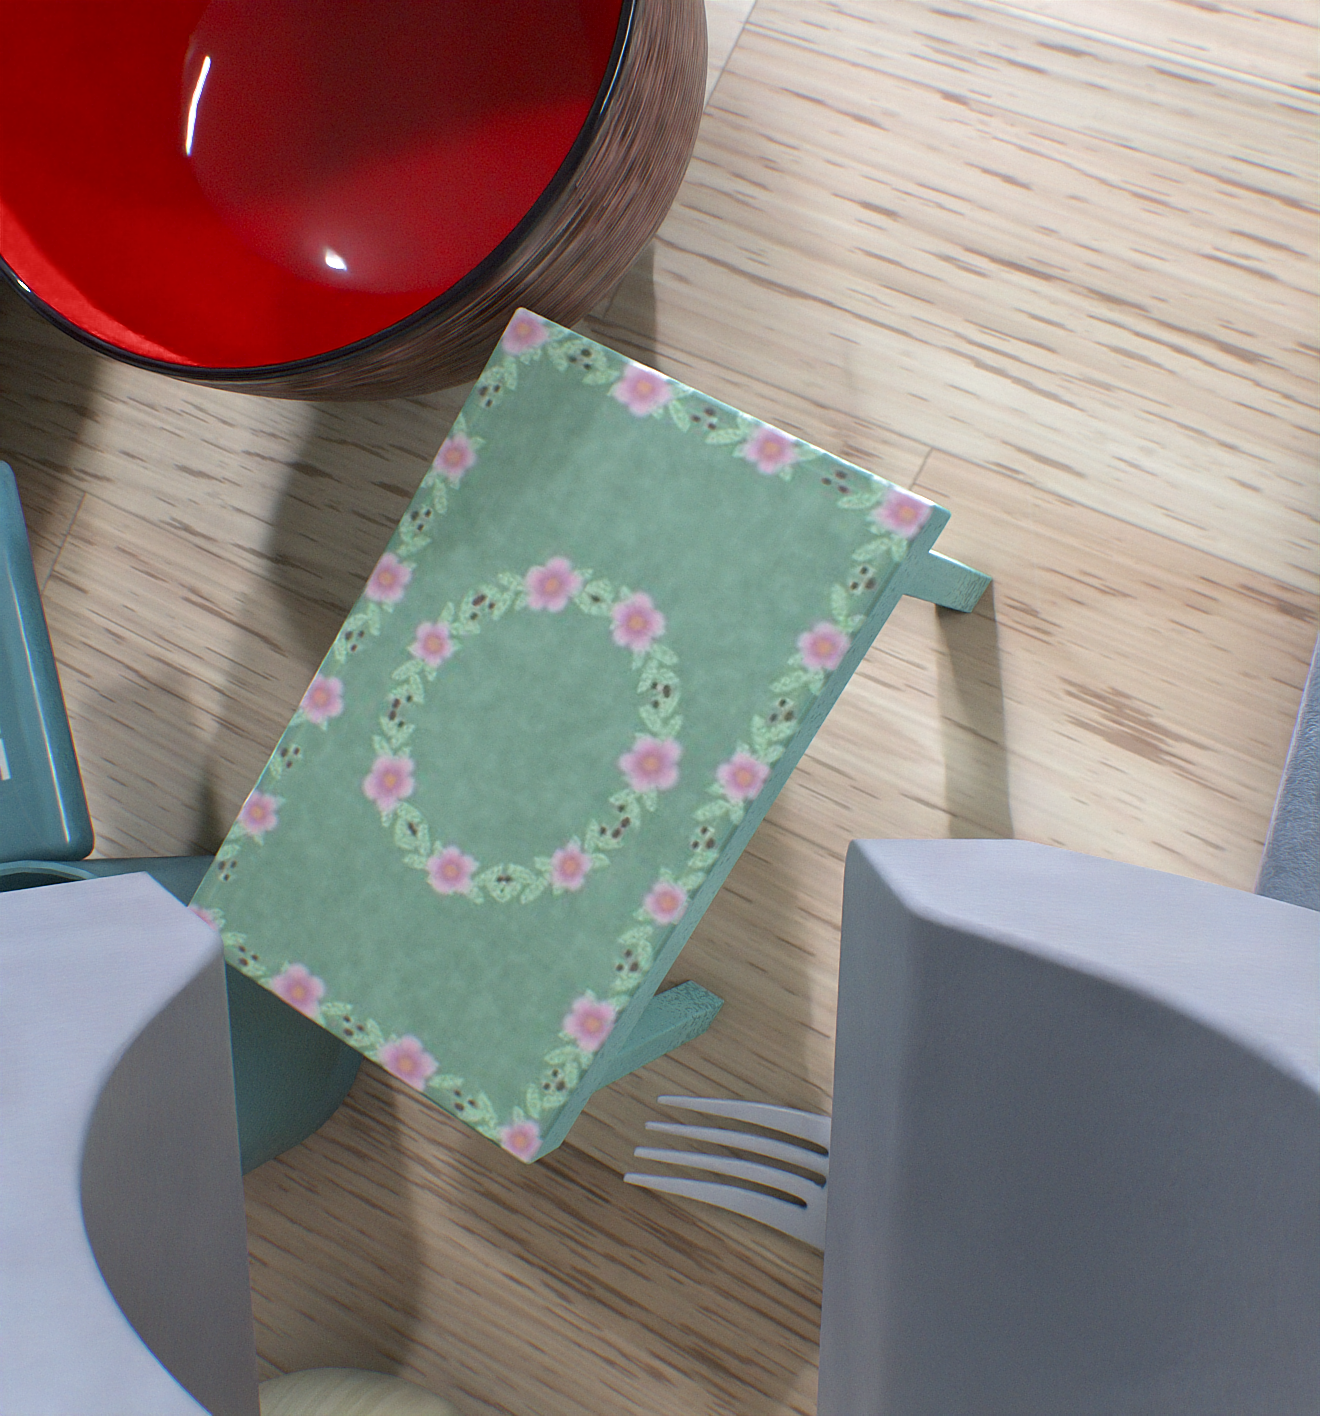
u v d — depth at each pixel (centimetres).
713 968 26.3
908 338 25.2
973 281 24.9
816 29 25.8
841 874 25.6
